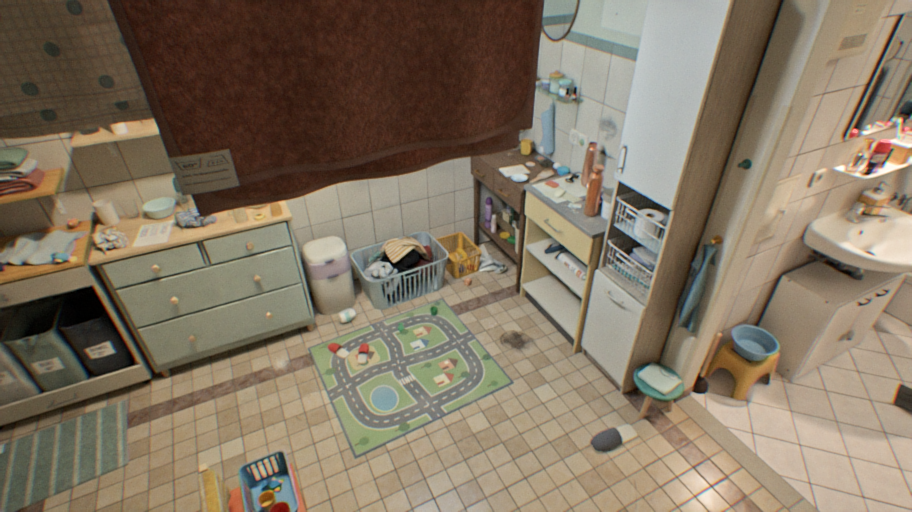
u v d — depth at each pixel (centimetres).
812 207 232.5
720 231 201.0
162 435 241.3
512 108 56.8
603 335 256.3
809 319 245.7
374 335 296.8
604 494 214.7
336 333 299.2
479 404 254.8
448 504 211.7
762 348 255.1
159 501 213.9
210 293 253.1
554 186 273.0
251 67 42.5
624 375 249.5
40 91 60.2
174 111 41.1
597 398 257.3
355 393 260.8
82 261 216.7
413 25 46.8
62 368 243.6
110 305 235.6
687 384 250.6
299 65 43.5
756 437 237.3
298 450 233.8
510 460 228.5
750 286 247.5
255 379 270.0
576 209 252.7
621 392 258.7
